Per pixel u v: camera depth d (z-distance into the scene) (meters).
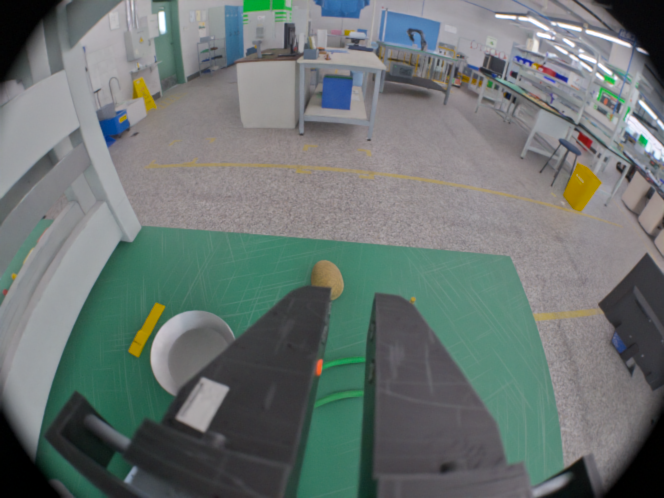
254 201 1.714
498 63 4.333
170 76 4.165
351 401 0.263
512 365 0.288
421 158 2.307
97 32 1.756
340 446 0.227
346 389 0.273
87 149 0.251
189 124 2.695
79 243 0.269
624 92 1.364
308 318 0.088
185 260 0.379
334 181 1.921
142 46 2.690
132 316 0.302
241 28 5.420
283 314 0.088
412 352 0.076
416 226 1.647
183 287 0.346
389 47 3.282
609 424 0.663
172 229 0.423
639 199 2.280
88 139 0.247
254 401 0.057
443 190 1.967
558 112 2.184
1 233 0.123
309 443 0.227
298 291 0.101
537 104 2.230
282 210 1.665
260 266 0.384
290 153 2.184
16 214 0.145
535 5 4.491
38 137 0.153
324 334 0.085
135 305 0.314
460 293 0.371
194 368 0.263
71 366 0.225
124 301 0.315
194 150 2.213
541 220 1.856
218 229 1.519
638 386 0.751
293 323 0.085
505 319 0.340
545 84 2.569
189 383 0.058
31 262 0.220
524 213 1.891
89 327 0.274
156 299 0.326
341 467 0.210
